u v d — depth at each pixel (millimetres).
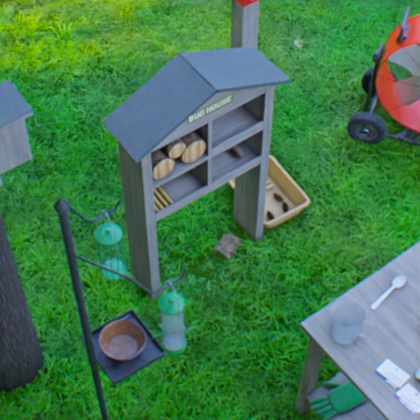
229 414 3608
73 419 3594
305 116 4871
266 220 4387
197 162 3613
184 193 3769
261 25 5451
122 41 5348
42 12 5569
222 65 3515
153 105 3405
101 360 2759
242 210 4273
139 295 4062
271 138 4779
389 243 4246
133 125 3389
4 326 3378
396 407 2852
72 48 5349
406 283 3233
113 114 3449
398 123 4827
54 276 4133
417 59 4497
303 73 5140
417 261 3304
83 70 5206
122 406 3645
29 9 5571
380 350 3026
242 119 3780
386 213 4359
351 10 5542
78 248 4284
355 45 5321
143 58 5223
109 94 5016
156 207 3699
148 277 3947
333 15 5514
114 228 2691
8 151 2959
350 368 2979
